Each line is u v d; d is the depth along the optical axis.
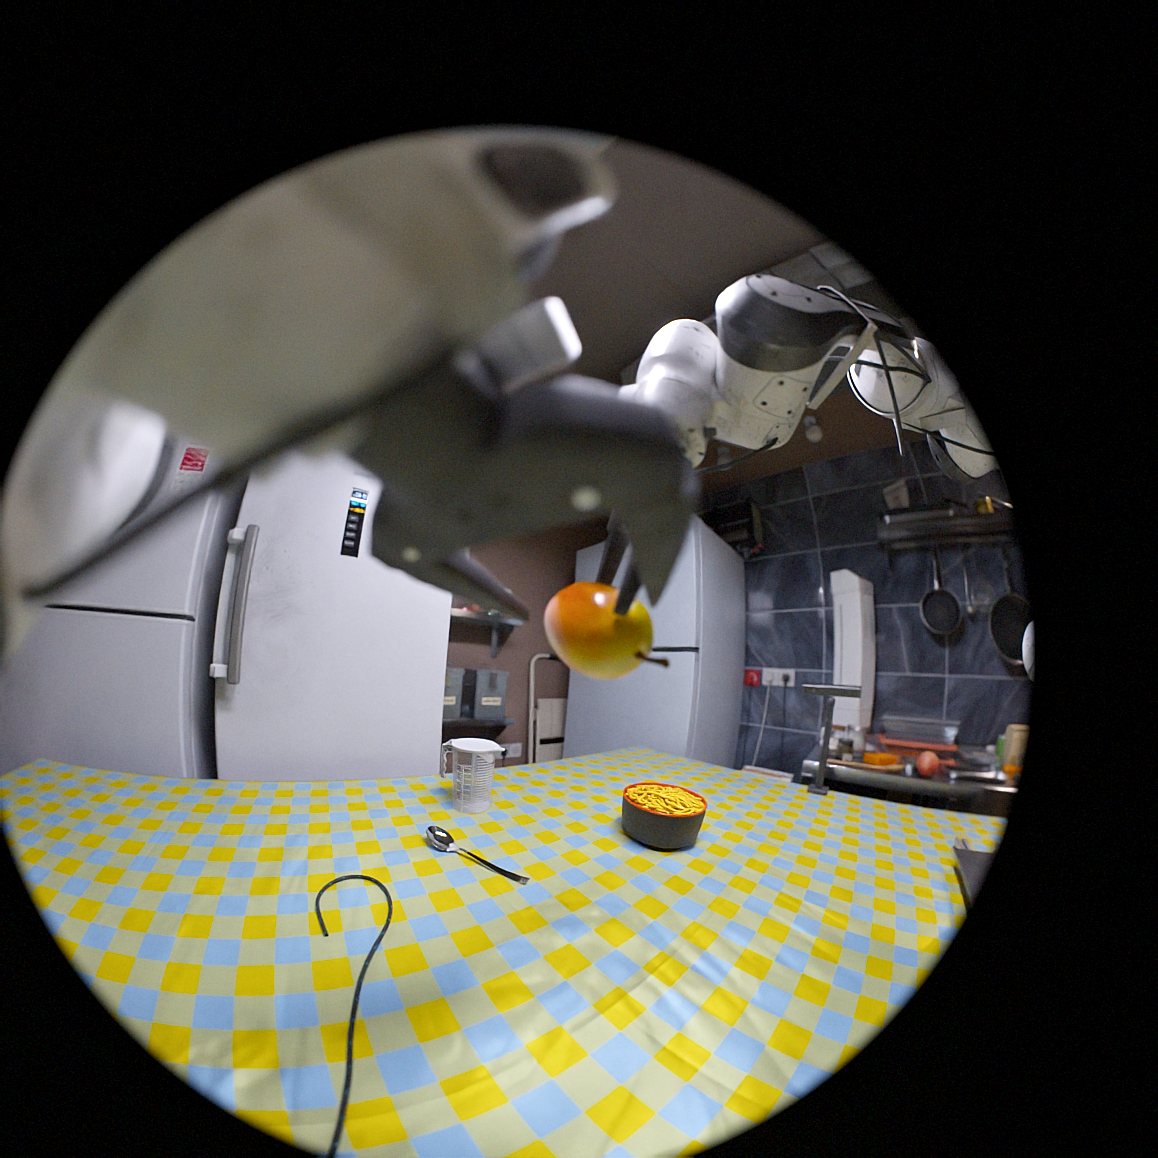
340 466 0.706
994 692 0.365
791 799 0.596
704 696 1.181
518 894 0.350
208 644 0.675
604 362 1.312
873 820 0.396
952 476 0.140
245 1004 0.124
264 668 0.638
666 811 0.451
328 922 0.253
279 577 0.650
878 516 0.836
